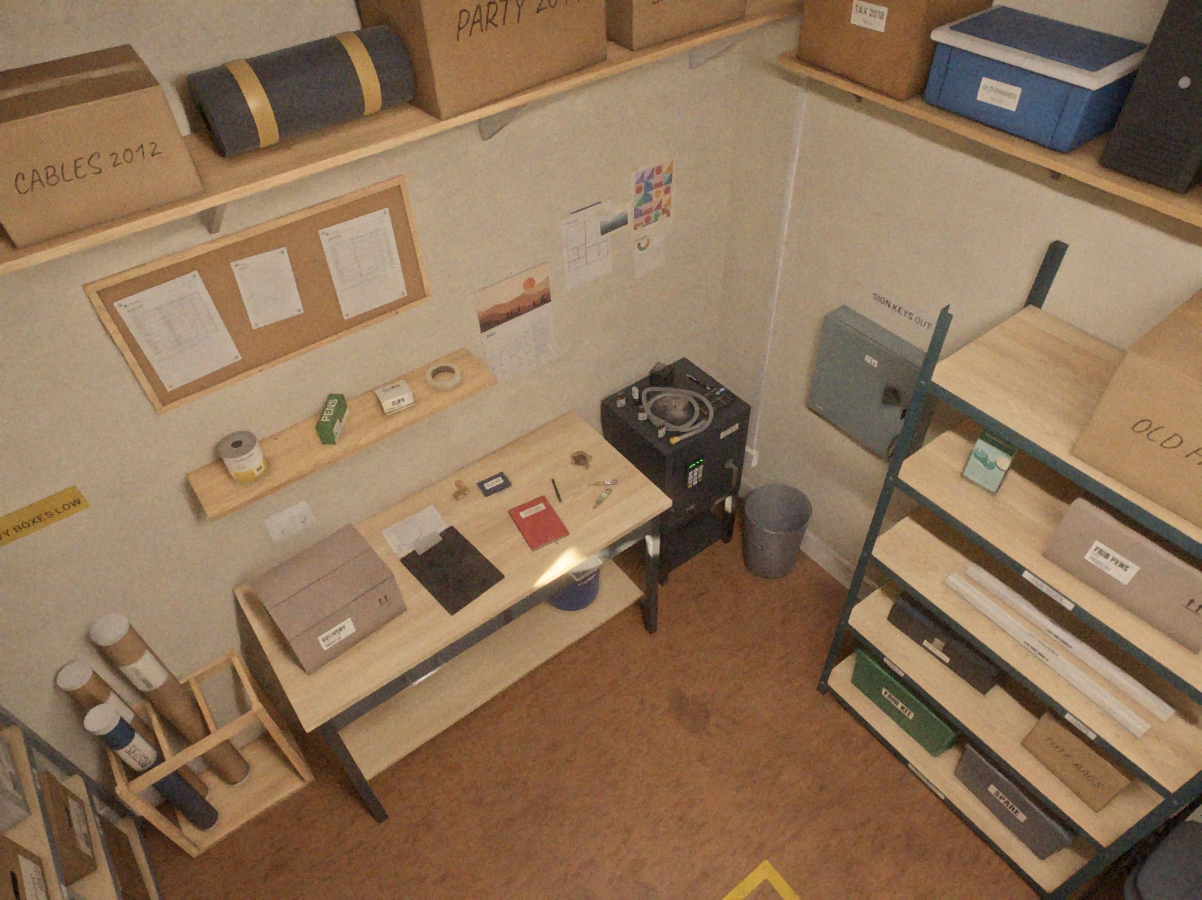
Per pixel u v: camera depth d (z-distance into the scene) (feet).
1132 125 5.506
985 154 7.359
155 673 8.449
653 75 8.564
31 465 6.910
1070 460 6.240
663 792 10.214
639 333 10.885
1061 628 7.894
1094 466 6.163
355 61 5.853
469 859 9.742
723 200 10.383
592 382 10.871
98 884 8.228
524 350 9.718
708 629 11.838
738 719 10.854
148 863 9.558
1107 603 6.774
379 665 8.307
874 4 6.553
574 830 9.931
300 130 5.916
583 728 10.845
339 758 8.698
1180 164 5.385
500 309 9.112
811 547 12.525
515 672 10.773
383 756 10.033
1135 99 5.424
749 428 12.479
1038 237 7.311
